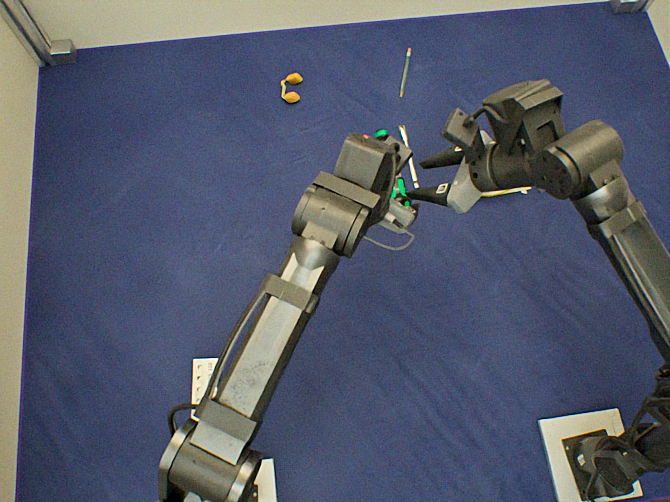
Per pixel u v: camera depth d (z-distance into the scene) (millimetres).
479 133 669
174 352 986
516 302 1032
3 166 989
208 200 1088
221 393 534
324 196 585
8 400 915
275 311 557
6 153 1005
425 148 1140
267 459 918
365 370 983
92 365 975
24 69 1116
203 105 1162
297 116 1159
